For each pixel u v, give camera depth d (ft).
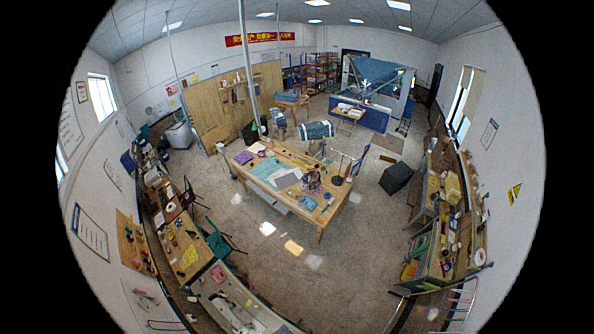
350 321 3.836
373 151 11.925
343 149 12.193
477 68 3.441
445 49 9.876
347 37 23.190
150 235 3.823
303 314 4.310
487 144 3.119
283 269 5.954
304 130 9.998
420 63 17.774
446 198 5.066
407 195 8.524
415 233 6.060
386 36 18.606
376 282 5.078
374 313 3.912
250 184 8.720
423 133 14.134
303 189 5.979
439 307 1.834
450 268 2.471
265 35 17.945
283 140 13.217
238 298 3.186
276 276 5.690
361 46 22.902
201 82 8.728
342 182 5.826
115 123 4.475
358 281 5.276
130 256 1.762
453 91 8.242
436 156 6.500
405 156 11.361
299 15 15.066
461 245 2.915
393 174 8.172
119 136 4.876
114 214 2.071
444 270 2.701
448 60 9.240
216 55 14.290
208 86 9.357
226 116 11.955
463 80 6.055
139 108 9.281
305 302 4.751
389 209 7.955
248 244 6.846
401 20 9.544
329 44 26.384
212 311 2.648
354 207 8.296
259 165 7.329
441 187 5.580
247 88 12.389
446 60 9.990
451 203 4.829
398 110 15.568
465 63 5.085
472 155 4.453
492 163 2.600
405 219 7.313
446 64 10.120
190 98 8.600
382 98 16.082
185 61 11.534
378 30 18.684
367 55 24.037
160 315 1.059
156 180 6.622
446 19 3.738
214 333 2.017
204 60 13.414
